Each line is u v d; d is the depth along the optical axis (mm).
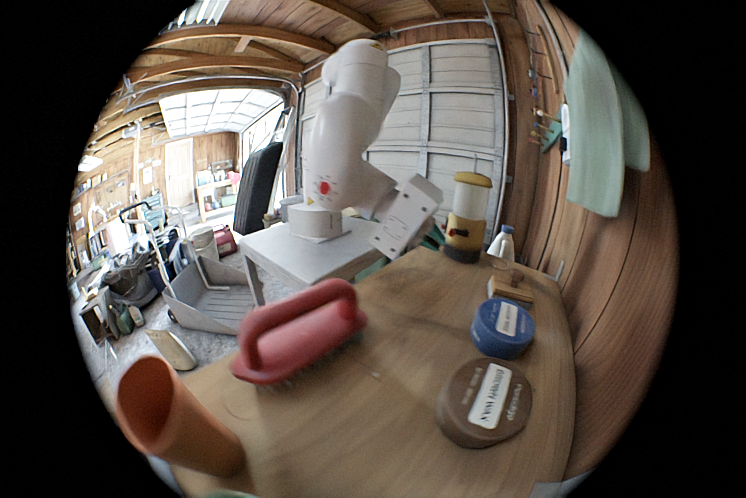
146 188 2487
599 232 168
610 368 59
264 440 96
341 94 187
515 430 79
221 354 797
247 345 125
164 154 2649
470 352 205
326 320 207
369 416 138
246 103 2207
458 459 88
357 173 236
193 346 767
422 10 732
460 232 397
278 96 2120
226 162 4455
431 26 811
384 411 143
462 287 339
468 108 1047
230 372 152
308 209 462
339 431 121
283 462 82
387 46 1152
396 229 294
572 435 52
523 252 1105
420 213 263
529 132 857
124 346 403
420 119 1320
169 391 60
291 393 151
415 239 307
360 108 197
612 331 83
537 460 53
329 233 487
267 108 2547
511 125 924
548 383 133
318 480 73
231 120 2859
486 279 365
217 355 781
